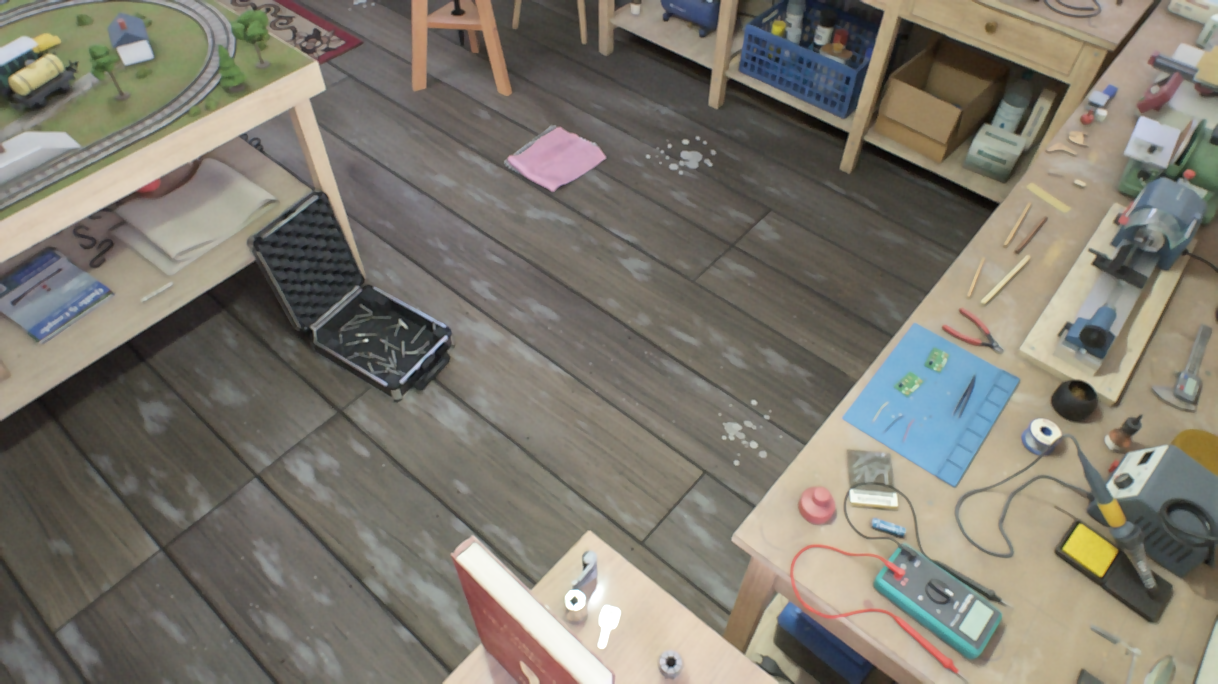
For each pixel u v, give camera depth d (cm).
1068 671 104.3
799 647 157.9
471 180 289.1
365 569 194.4
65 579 190.9
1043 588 111.7
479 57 341.4
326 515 203.5
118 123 180.6
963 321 143.7
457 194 284.0
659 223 276.0
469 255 264.4
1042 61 225.6
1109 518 106.9
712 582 194.0
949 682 103.3
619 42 351.9
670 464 215.0
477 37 339.6
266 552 196.6
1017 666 104.7
